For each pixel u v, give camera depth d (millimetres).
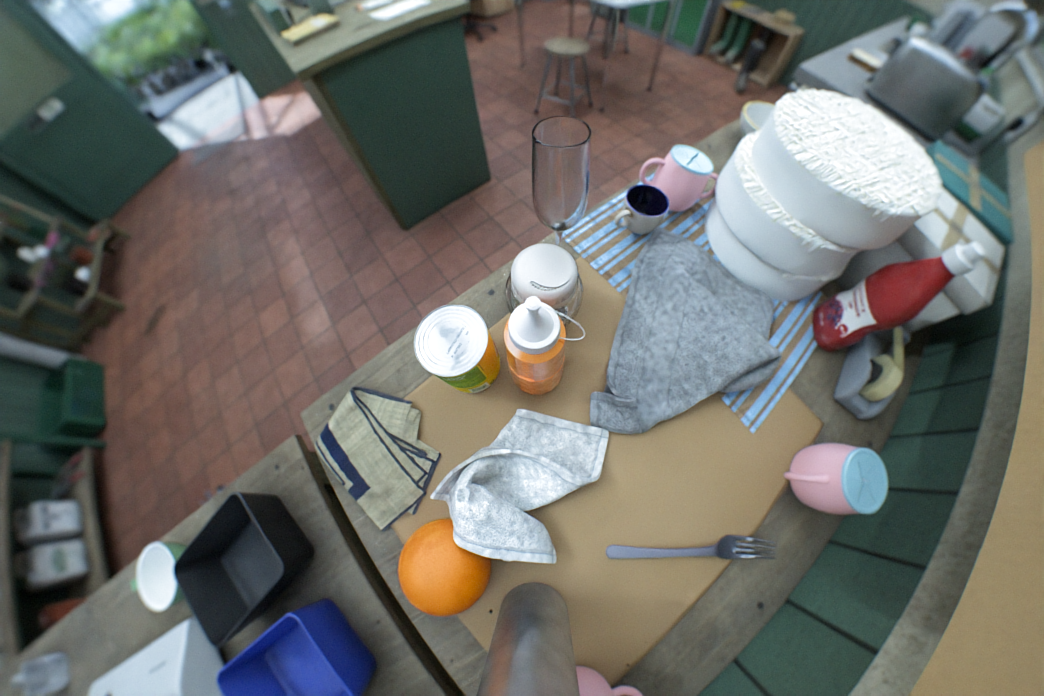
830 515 286
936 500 199
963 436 216
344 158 1907
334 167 1875
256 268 1565
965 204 296
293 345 1356
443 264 1496
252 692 218
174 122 2662
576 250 447
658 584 277
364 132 1051
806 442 324
